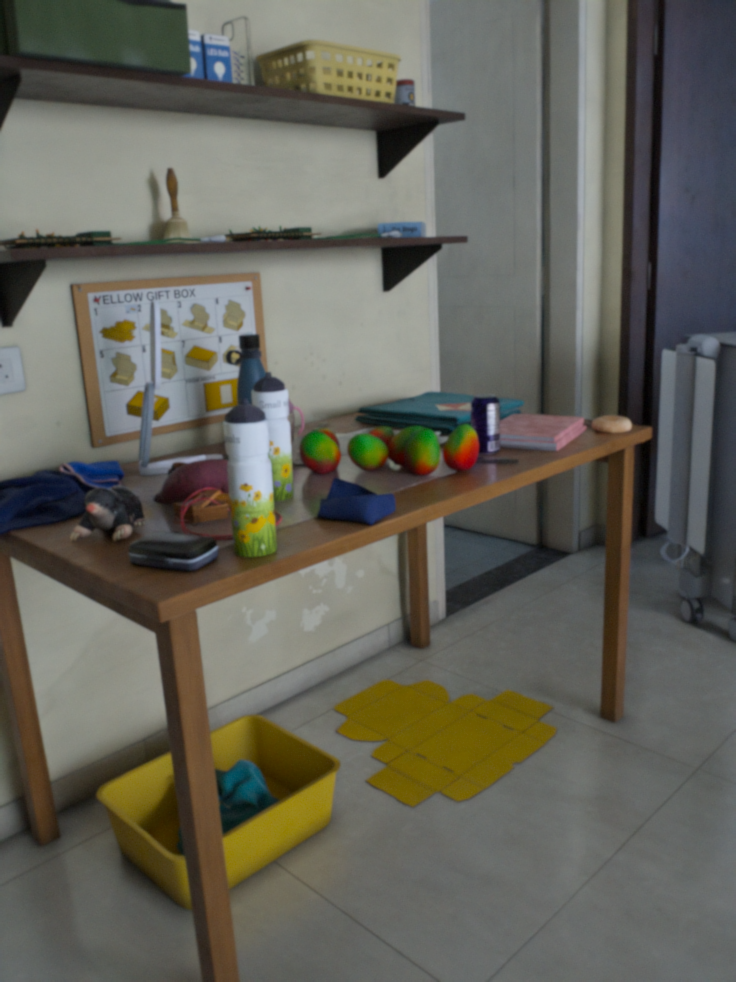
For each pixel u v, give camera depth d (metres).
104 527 1.301
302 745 1.821
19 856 1.703
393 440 1.622
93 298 1.709
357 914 1.512
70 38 1.342
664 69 2.921
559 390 3.148
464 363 3.397
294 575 2.241
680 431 2.475
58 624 1.778
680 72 2.980
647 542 3.348
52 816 1.735
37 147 1.591
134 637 1.917
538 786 1.853
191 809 1.170
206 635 2.063
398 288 2.352
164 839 1.734
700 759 1.916
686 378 2.415
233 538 1.201
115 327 1.753
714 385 2.286
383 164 2.218
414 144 2.130
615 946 1.409
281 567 1.178
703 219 3.229
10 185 1.567
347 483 1.419
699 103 3.083
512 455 1.708
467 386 3.413
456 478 1.554
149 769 1.763
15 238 1.443
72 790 1.855
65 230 1.657
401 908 1.521
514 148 3.023
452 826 1.737
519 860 1.628
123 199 1.733
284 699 2.276
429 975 1.372
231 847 1.556
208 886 1.210
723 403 2.440
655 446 3.301
